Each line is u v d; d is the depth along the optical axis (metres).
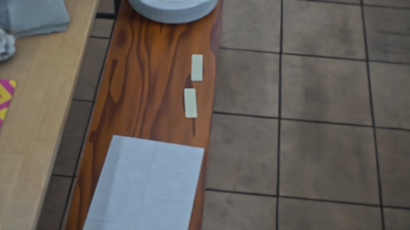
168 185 1.497
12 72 1.318
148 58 1.757
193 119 1.625
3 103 1.260
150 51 1.775
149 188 1.491
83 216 1.440
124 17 1.860
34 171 1.165
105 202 1.464
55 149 1.204
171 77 1.715
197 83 1.703
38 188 1.143
